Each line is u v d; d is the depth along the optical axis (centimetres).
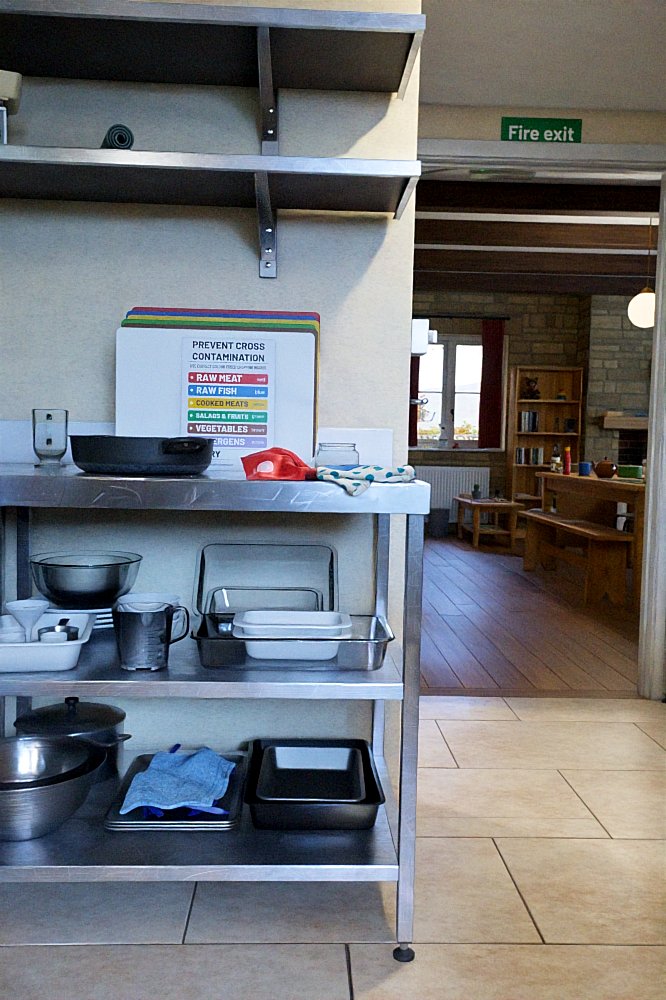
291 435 207.4
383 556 225.8
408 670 167.6
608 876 206.5
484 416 964.3
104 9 181.2
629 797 253.1
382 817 191.5
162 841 178.1
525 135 335.7
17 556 222.1
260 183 200.3
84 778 177.3
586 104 331.5
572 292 864.1
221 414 205.1
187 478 161.1
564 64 297.5
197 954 171.7
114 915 184.9
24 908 187.2
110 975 164.8
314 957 171.5
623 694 357.8
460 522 938.0
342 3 221.8
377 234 225.7
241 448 205.4
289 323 212.3
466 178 556.1
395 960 171.1
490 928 183.1
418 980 165.1
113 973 165.4
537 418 951.3
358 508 161.7
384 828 186.1
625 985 165.6
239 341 205.2
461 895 196.0
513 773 268.8
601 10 261.2
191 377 204.8
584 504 776.2
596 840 225.0
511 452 957.9
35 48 202.8
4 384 224.5
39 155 182.5
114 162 183.2
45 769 193.5
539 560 703.9
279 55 202.5
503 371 985.3
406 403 228.8
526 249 752.4
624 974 169.0
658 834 229.6
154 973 165.6
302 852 174.5
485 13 263.8
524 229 660.2
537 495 958.6
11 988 160.7
